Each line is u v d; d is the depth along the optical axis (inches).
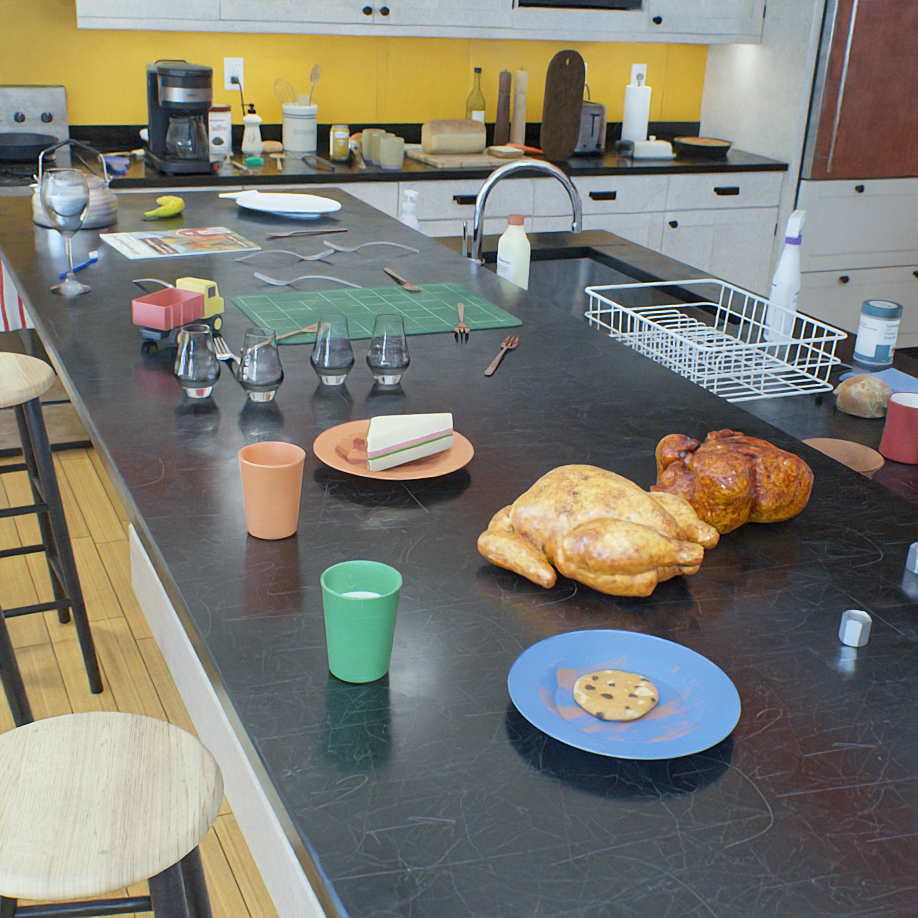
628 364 79.57
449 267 100.83
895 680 45.96
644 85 210.50
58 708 112.42
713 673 44.30
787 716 43.39
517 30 182.93
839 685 45.44
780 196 200.78
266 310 86.22
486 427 67.82
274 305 87.48
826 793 39.47
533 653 44.89
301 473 53.51
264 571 51.18
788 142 197.62
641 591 49.70
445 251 105.98
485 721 42.13
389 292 92.35
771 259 204.53
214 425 65.95
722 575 53.05
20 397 103.42
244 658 44.98
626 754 39.52
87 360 74.62
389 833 36.59
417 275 97.86
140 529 55.16
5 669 85.26
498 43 197.11
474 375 75.90
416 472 59.82
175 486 58.49
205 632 46.50
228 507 56.67
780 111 198.50
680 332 105.55
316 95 188.02
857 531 57.91
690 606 50.36
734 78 207.90
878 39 193.06
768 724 42.87
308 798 37.88
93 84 174.38
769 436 68.87
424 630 47.48
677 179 191.33
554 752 40.72
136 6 160.10
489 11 180.02
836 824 38.08
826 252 204.43
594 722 42.08
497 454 64.31
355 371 75.40
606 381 76.19
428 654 45.90
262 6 166.60
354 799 37.95
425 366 77.00
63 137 172.43
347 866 35.20
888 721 43.44
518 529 52.54
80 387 70.23
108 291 88.86
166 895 54.09
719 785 39.56
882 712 43.94
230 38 179.83
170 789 56.85
